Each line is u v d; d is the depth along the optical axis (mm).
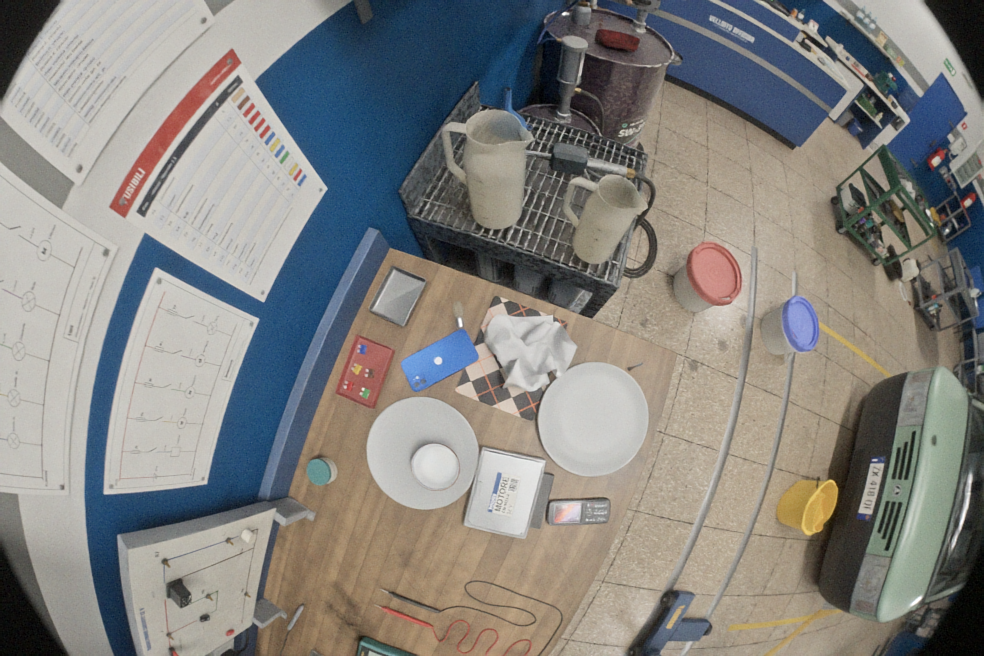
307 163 416
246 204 339
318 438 627
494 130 841
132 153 156
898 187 916
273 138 332
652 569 1262
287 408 566
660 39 1031
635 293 1625
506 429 625
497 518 558
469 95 792
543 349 627
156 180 198
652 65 938
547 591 534
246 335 420
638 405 612
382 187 647
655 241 1684
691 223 1725
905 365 1379
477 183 817
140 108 139
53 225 91
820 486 1063
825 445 1332
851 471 1038
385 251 714
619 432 607
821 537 1159
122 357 210
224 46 189
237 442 446
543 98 1360
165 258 246
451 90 721
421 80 584
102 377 182
